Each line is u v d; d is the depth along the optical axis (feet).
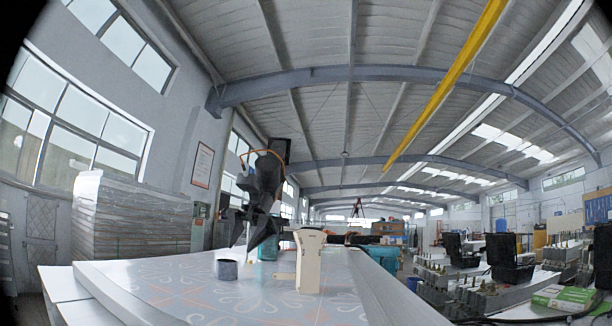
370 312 0.756
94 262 0.595
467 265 8.202
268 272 1.397
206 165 12.478
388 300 1.096
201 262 1.368
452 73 9.701
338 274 1.497
